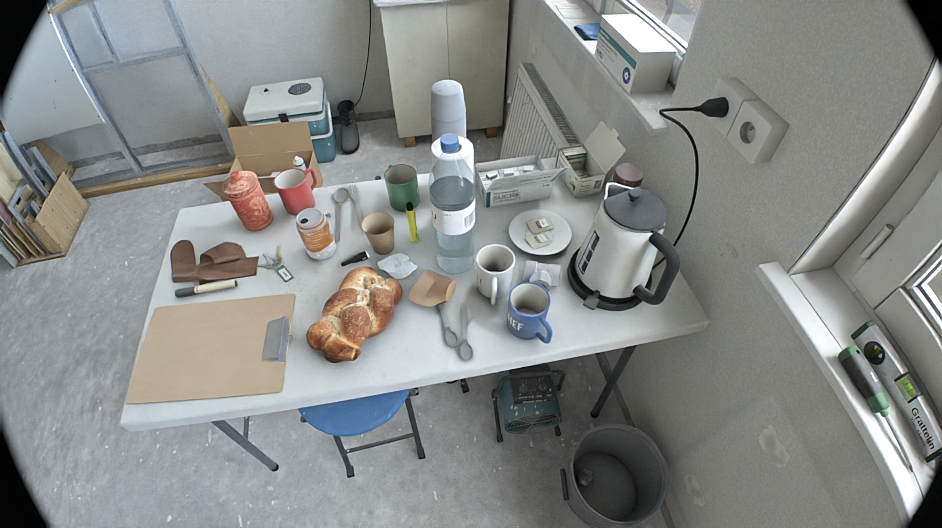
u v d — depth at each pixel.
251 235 1.042
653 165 1.094
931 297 0.554
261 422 1.480
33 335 1.663
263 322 0.883
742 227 0.818
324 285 0.948
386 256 1.002
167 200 2.209
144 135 2.385
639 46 1.019
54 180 1.934
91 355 1.619
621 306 0.895
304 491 1.340
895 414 0.551
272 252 1.008
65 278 1.869
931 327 0.539
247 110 2.072
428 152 2.460
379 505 1.321
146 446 1.403
